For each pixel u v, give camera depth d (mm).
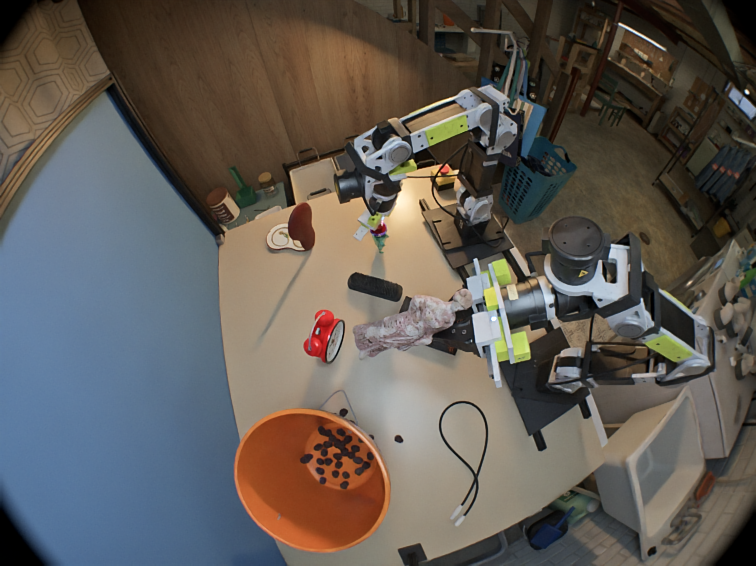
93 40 279
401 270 790
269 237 869
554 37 3590
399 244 833
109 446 199
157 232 520
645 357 281
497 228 799
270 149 1231
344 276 793
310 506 400
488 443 548
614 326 231
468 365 649
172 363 452
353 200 934
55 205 199
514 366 610
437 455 547
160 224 539
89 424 183
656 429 485
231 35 657
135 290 399
